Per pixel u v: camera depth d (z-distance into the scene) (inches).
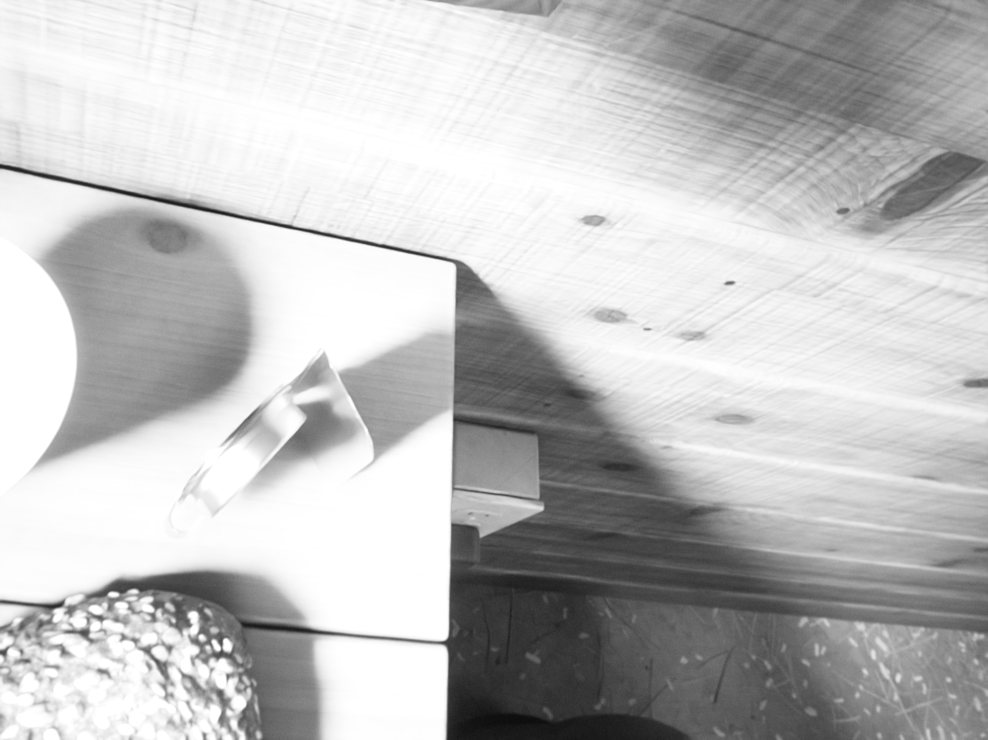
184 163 14.05
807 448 24.91
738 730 48.82
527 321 18.50
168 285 13.92
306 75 12.06
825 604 48.83
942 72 11.40
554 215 14.85
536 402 22.64
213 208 15.18
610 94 12.10
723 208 14.40
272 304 14.34
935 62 11.24
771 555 37.73
